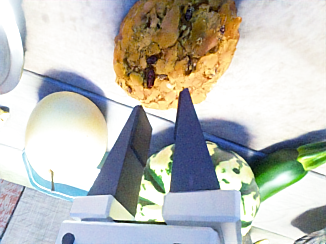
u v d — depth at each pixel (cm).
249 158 20.8
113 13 13.0
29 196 43.8
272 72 13.6
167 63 12.8
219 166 15.9
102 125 17.6
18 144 29.7
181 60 12.4
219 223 6.5
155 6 11.1
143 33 11.9
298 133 17.0
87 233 7.9
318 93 14.0
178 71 13.0
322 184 21.3
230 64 13.9
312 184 21.7
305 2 10.5
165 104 15.5
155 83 14.2
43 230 41.6
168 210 7.3
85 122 16.2
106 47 14.9
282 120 16.4
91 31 14.3
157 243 6.2
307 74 13.2
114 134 22.7
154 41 12.0
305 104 14.9
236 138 19.0
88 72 17.0
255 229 33.9
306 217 27.3
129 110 19.4
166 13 11.0
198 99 14.8
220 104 16.5
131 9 12.1
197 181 7.6
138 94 15.4
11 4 14.1
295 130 16.8
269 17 11.4
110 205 9.1
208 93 16.0
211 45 11.5
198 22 10.8
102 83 17.6
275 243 36.7
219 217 6.3
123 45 13.2
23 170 36.8
